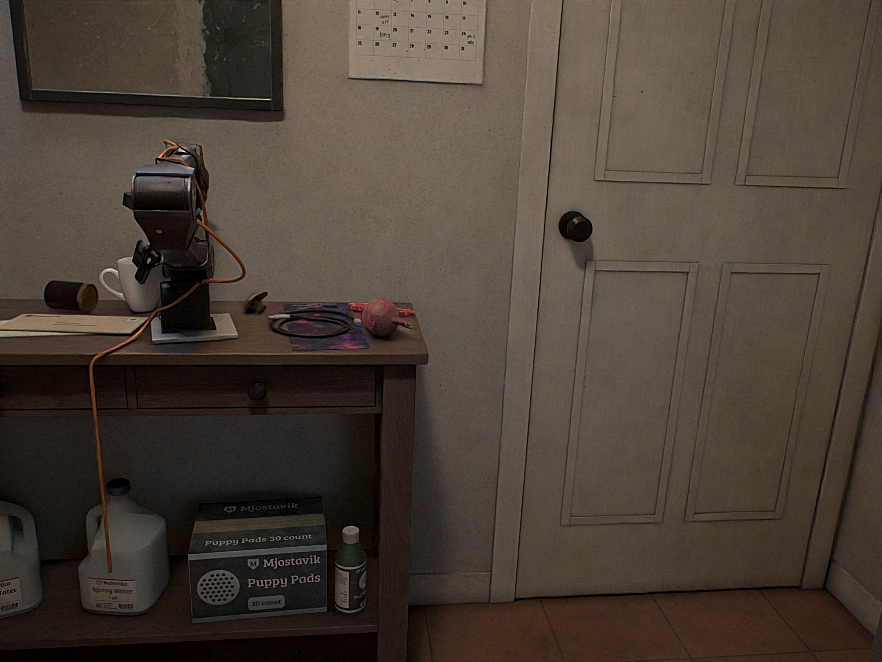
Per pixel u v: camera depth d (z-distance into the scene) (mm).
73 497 1744
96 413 1293
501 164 1645
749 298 1803
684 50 1615
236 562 1513
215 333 1383
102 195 1561
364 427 1784
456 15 1541
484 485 1869
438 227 1668
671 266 1751
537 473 1869
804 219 1762
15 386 1316
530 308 1732
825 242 1785
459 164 1634
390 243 1665
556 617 1912
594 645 1818
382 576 1498
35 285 1596
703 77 1637
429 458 1829
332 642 1789
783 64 1650
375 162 1610
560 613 1927
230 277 1642
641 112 1642
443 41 1553
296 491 1810
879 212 1773
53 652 1719
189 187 1099
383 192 1631
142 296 1501
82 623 1521
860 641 1872
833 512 2005
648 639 1846
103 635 1490
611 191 1685
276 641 1785
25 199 1544
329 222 1635
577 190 1674
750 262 1776
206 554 1495
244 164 1578
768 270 1784
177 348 1322
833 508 2001
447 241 1679
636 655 1790
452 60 1566
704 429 1888
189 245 1176
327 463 1799
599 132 1640
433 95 1585
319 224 1633
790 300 1818
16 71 1475
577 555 1953
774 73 1654
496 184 1656
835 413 1927
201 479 1771
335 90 1558
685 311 1788
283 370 1368
